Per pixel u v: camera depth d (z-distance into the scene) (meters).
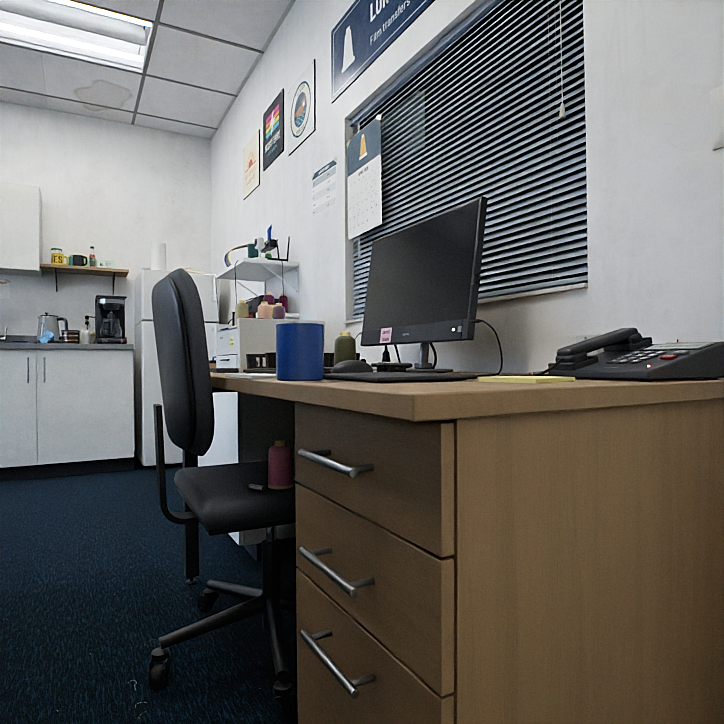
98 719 1.093
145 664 1.302
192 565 1.778
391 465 0.626
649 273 1.059
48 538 2.251
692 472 0.763
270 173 3.135
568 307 1.238
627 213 1.101
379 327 1.623
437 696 0.549
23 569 1.905
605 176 1.146
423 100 1.899
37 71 3.401
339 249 2.317
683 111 0.993
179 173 4.394
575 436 0.636
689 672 0.763
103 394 3.575
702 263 0.967
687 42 0.982
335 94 2.330
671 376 0.745
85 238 4.050
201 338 1.088
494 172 1.502
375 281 1.686
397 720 0.616
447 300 1.336
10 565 1.942
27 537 2.262
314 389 0.701
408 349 1.840
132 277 4.217
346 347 1.347
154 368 3.690
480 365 1.512
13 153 3.813
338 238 2.325
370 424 0.670
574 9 1.249
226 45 3.164
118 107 3.918
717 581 0.799
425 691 0.566
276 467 1.224
